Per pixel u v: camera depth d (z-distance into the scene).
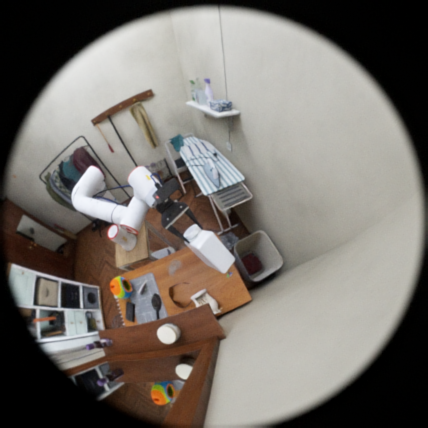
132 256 0.883
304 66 0.202
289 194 0.724
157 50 0.656
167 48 0.674
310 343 0.102
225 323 0.461
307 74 0.219
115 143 1.426
